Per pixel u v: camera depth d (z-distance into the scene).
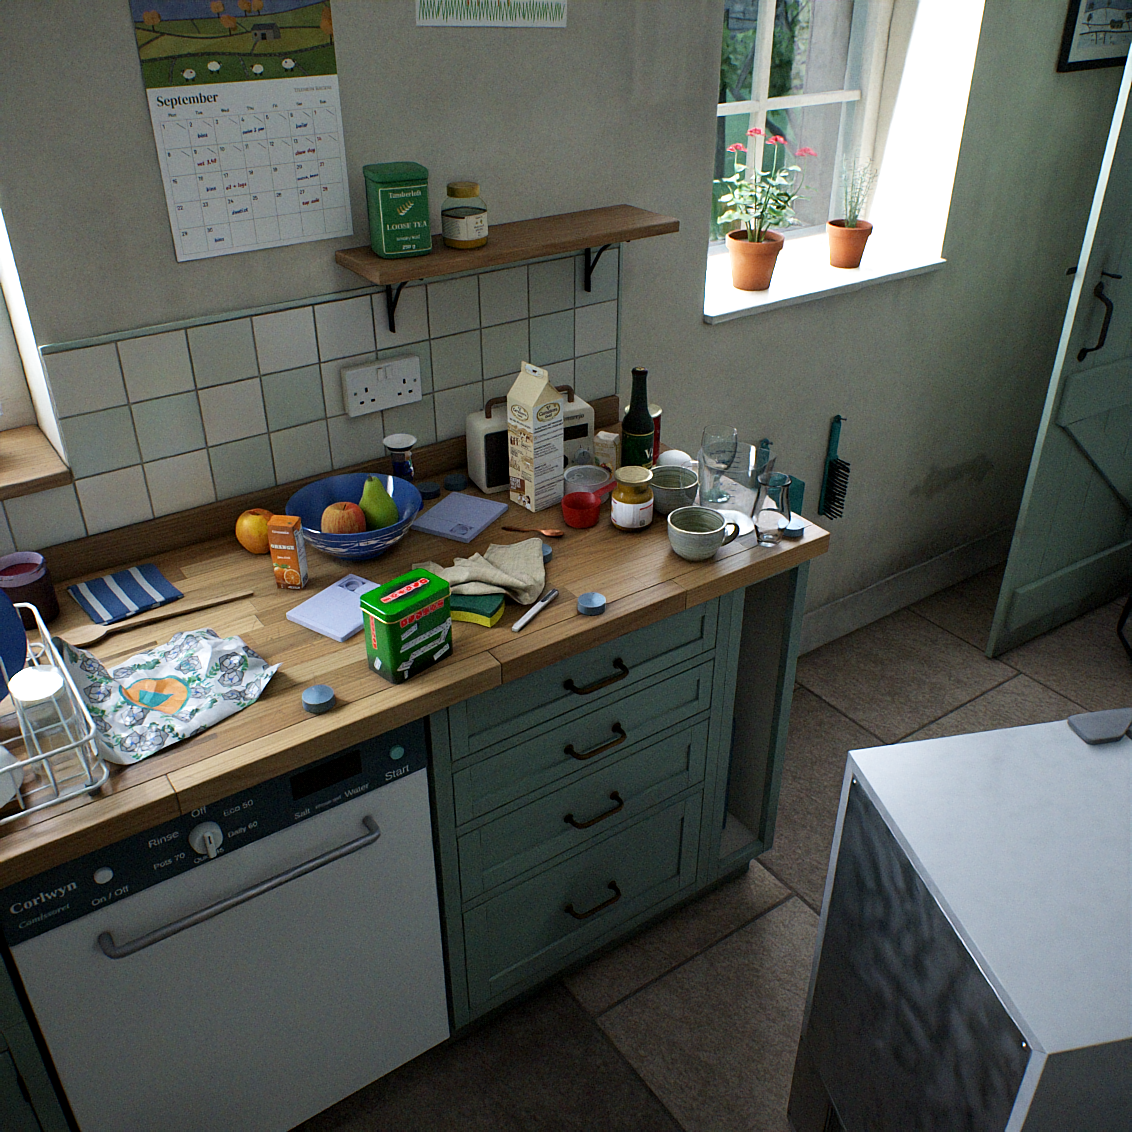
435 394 2.073
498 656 1.608
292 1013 1.696
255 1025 1.660
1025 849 1.346
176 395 1.785
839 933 1.606
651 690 1.874
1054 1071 1.121
